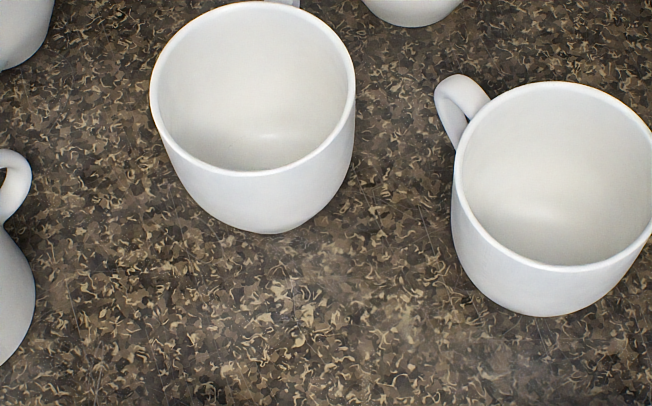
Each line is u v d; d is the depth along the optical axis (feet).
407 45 2.059
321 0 2.108
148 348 1.838
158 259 1.903
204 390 1.805
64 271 1.901
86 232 1.929
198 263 1.897
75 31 2.103
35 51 2.079
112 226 1.932
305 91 1.881
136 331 1.851
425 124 1.990
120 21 2.108
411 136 1.981
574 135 1.737
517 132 1.737
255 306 1.861
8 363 1.836
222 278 1.884
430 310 1.846
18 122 2.026
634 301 1.837
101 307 1.871
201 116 1.876
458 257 1.735
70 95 2.045
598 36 2.052
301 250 1.900
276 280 1.879
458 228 1.635
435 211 1.919
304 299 1.863
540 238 1.868
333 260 1.890
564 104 1.669
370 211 1.924
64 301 1.878
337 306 1.856
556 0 2.089
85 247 1.918
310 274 1.881
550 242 1.864
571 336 1.817
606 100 1.621
